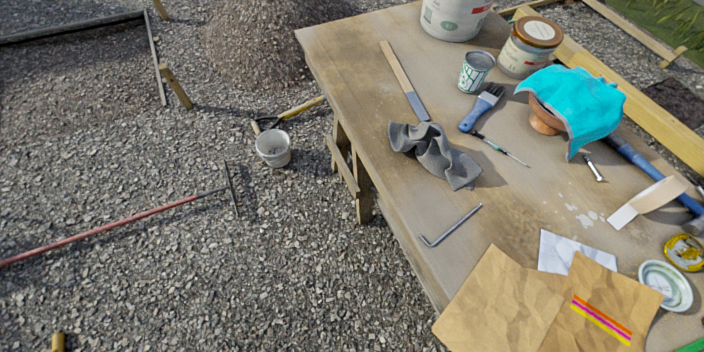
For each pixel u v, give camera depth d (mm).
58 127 1771
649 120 1774
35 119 1796
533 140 766
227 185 1479
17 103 1865
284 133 1561
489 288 574
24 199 1458
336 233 1441
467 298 563
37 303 1234
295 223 1459
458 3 839
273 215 1475
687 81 2126
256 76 1875
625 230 651
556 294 569
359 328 1243
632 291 572
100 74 1968
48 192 1480
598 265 605
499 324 544
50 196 1471
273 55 1866
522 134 774
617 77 1895
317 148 1686
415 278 1356
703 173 1646
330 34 944
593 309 560
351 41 931
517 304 560
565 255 614
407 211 649
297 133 1738
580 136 666
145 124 1717
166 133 1687
